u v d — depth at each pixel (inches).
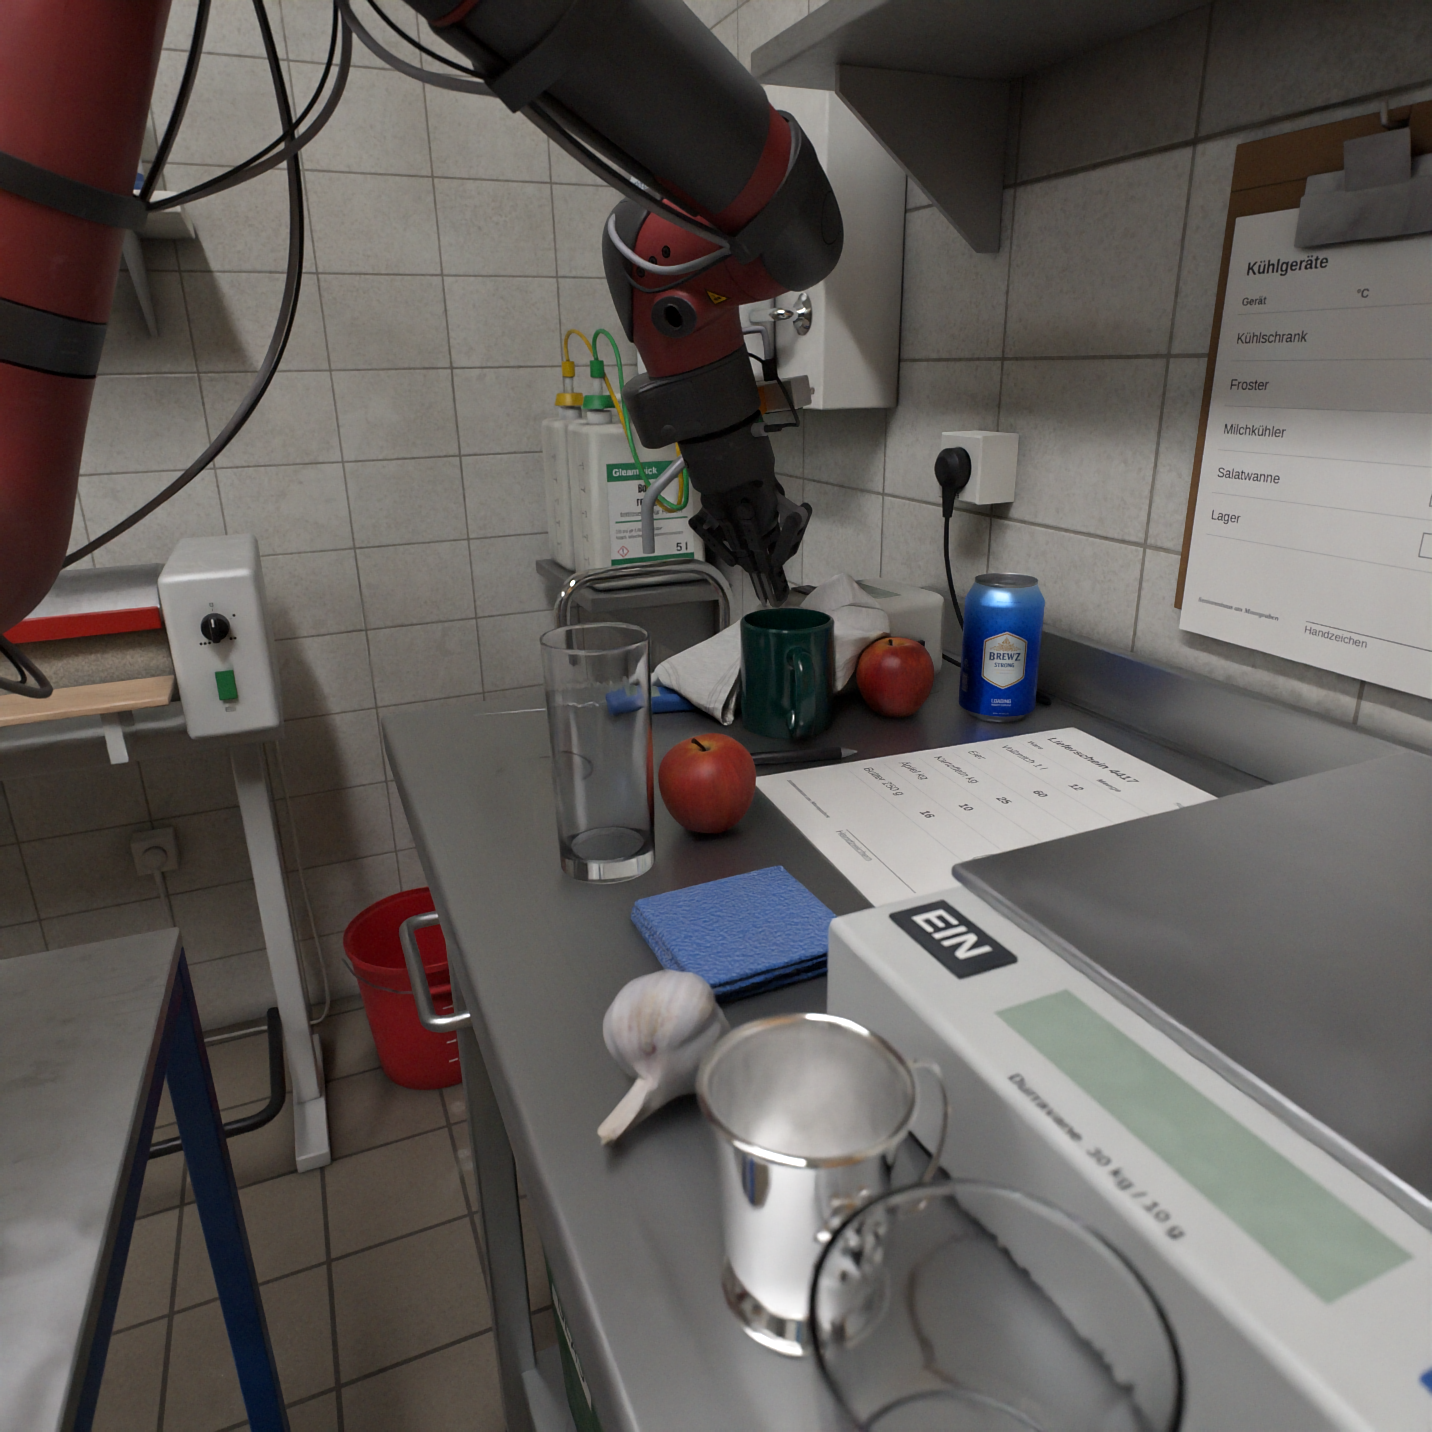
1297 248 25.83
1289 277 26.14
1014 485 37.73
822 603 35.31
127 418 61.53
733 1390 12.03
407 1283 53.95
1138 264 31.04
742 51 52.32
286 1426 35.76
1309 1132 12.12
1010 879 17.80
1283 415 26.85
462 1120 65.56
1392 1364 9.49
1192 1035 13.68
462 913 22.66
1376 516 24.95
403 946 29.17
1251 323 27.33
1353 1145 11.70
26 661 23.81
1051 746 31.57
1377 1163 11.44
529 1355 44.00
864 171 40.19
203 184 22.94
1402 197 23.03
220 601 50.18
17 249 20.17
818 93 39.20
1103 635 34.67
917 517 43.87
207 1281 54.29
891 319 42.59
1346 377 25.14
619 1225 14.37
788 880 22.58
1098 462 33.73
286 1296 53.32
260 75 59.18
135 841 67.53
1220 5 27.29
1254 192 26.77
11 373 20.98
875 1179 11.71
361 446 67.34
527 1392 43.31
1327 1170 11.75
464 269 66.70
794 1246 11.79
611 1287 13.41
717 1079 12.79
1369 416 24.75
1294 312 26.15
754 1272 12.24
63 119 19.95
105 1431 46.68
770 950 19.91
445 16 18.71
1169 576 31.68
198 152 59.07
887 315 42.46
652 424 31.35
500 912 22.67
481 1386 48.43
